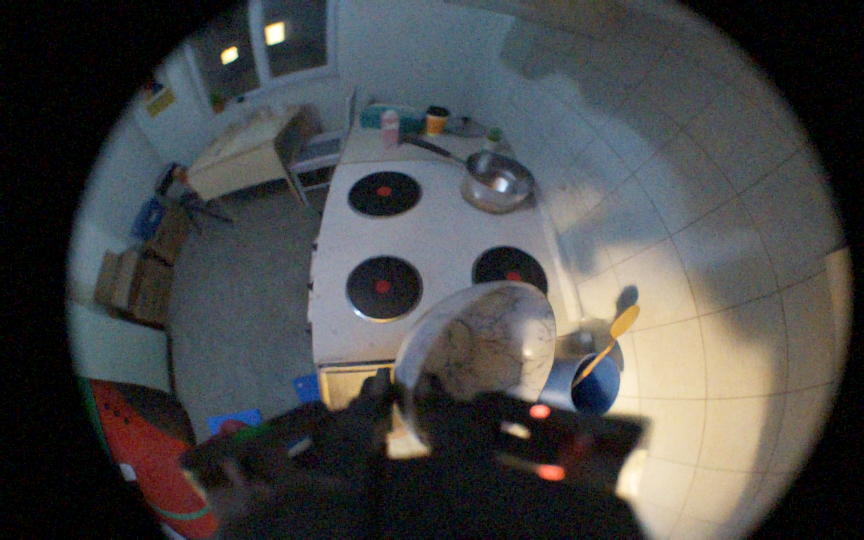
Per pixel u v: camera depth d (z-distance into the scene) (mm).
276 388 992
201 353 868
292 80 693
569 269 513
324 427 56
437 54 772
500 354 191
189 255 1008
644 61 118
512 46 442
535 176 604
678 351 248
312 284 440
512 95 584
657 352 291
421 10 376
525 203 595
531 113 524
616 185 339
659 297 290
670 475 179
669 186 227
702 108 92
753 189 83
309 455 52
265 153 740
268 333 1081
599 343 442
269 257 1220
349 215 470
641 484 233
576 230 486
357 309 405
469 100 1021
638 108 208
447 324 94
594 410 313
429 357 167
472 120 698
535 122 523
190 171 526
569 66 289
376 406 67
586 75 265
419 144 442
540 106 471
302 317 1170
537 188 589
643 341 325
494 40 522
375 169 530
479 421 70
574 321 487
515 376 184
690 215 206
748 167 75
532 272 511
